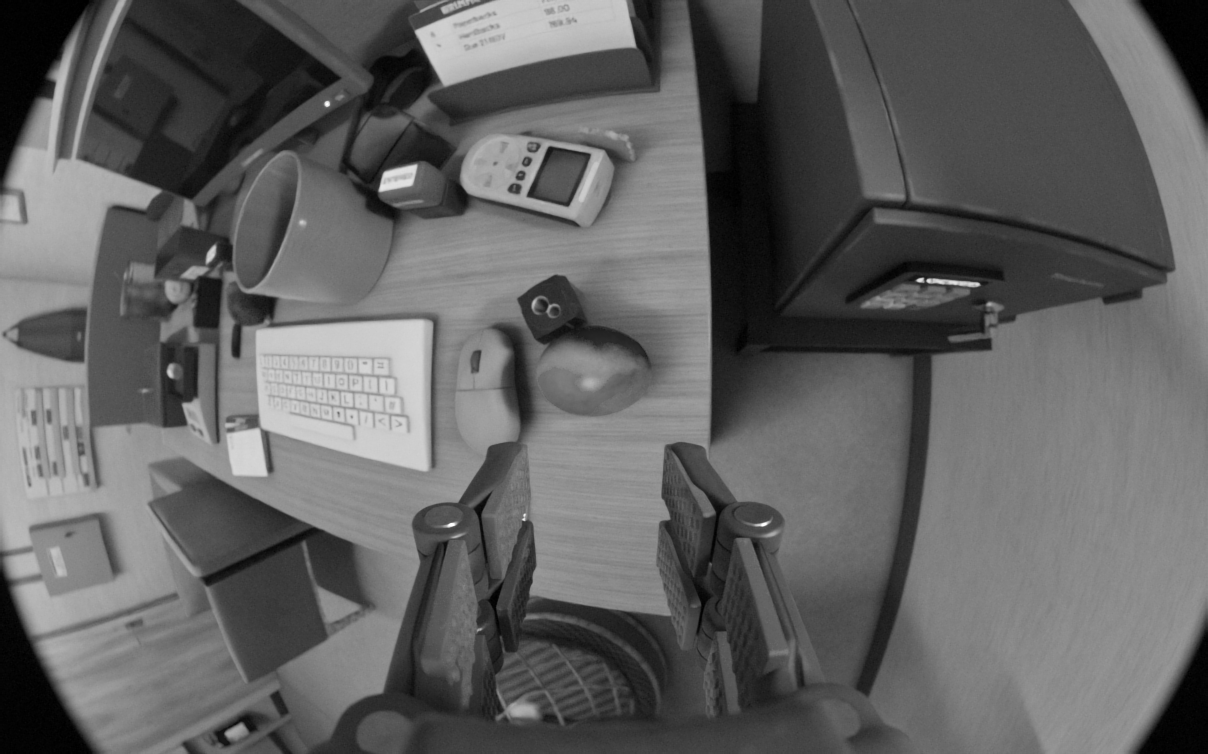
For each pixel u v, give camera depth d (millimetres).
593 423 347
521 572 115
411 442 381
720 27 438
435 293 387
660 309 331
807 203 317
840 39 177
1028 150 145
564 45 294
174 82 165
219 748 995
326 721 1654
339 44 386
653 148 330
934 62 160
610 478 343
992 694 331
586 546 350
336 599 1459
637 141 333
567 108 350
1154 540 119
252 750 1689
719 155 844
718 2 387
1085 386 293
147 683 700
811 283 362
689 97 320
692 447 130
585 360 264
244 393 503
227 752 1074
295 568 1037
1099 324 259
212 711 1092
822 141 241
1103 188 121
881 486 926
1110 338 239
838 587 951
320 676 1589
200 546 415
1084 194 130
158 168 278
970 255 206
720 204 1027
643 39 292
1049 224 145
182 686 961
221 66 188
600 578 347
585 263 347
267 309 461
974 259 212
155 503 475
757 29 430
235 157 342
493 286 369
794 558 986
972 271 230
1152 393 160
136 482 1187
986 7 134
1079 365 306
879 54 171
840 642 941
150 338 676
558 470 355
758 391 1012
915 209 183
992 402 544
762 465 1010
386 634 1376
